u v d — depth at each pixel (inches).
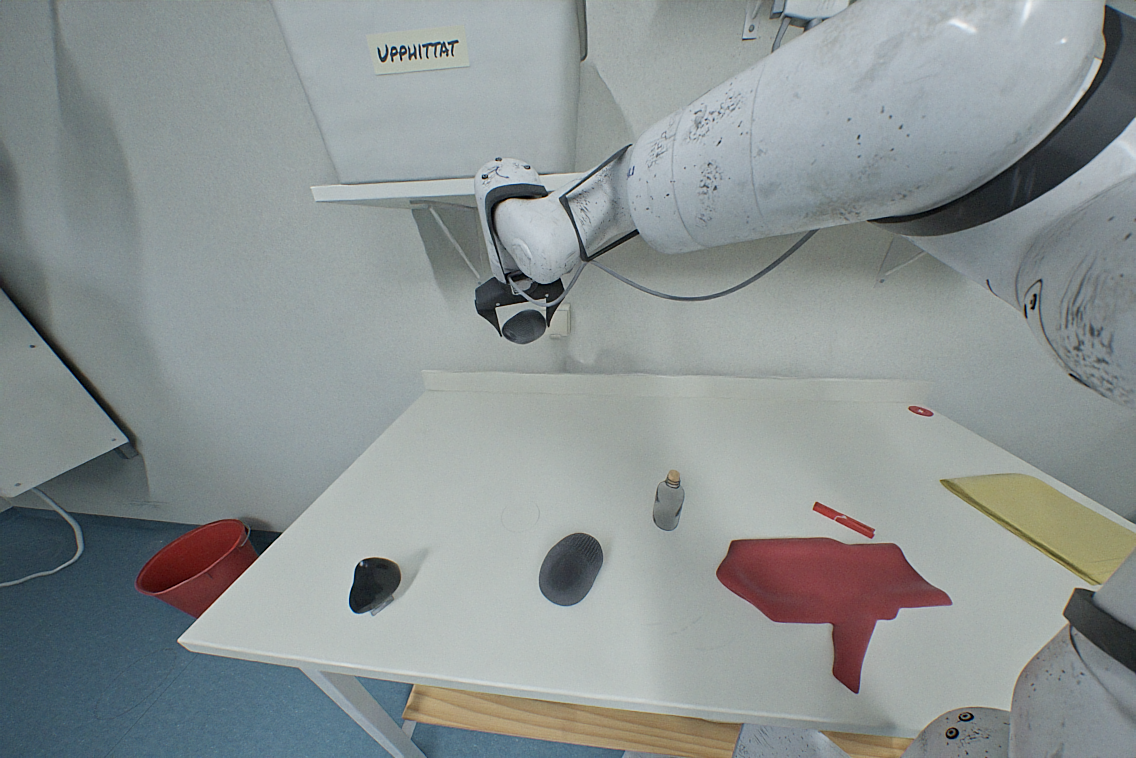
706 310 27.92
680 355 30.23
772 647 12.53
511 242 12.02
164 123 24.68
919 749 7.71
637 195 7.34
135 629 41.34
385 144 15.30
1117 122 3.50
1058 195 5.23
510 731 27.03
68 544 53.20
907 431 25.02
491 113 14.28
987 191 4.28
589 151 23.11
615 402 30.31
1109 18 3.68
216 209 27.64
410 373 34.23
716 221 6.54
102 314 34.37
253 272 30.25
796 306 27.00
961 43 3.35
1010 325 25.97
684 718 27.48
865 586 14.25
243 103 23.57
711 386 30.05
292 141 24.54
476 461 23.15
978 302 25.38
